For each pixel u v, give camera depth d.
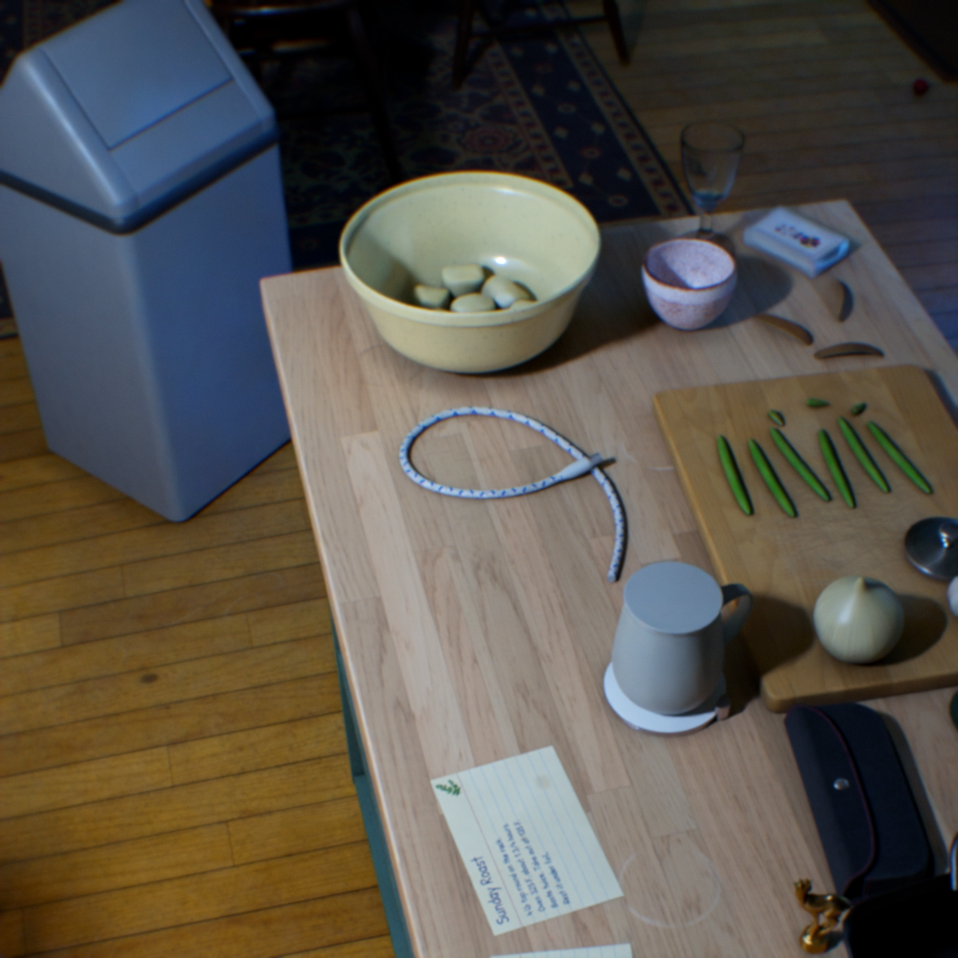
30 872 2.345
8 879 2.337
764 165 3.573
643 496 1.502
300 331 1.665
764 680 1.332
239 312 2.647
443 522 1.479
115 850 2.372
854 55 3.937
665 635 1.249
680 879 1.232
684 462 1.502
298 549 2.772
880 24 4.059
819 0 4.144
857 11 4.106
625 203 3.452
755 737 1.320
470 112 3.711
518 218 1.663
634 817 1.269
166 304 2.493
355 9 3.261
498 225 1.674
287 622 2.663
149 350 2.518
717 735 1.321
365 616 1.405
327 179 3.521
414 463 1.531
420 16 4.047
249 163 2.485
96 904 2.311
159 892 2.325
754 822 1.266
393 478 1.518
